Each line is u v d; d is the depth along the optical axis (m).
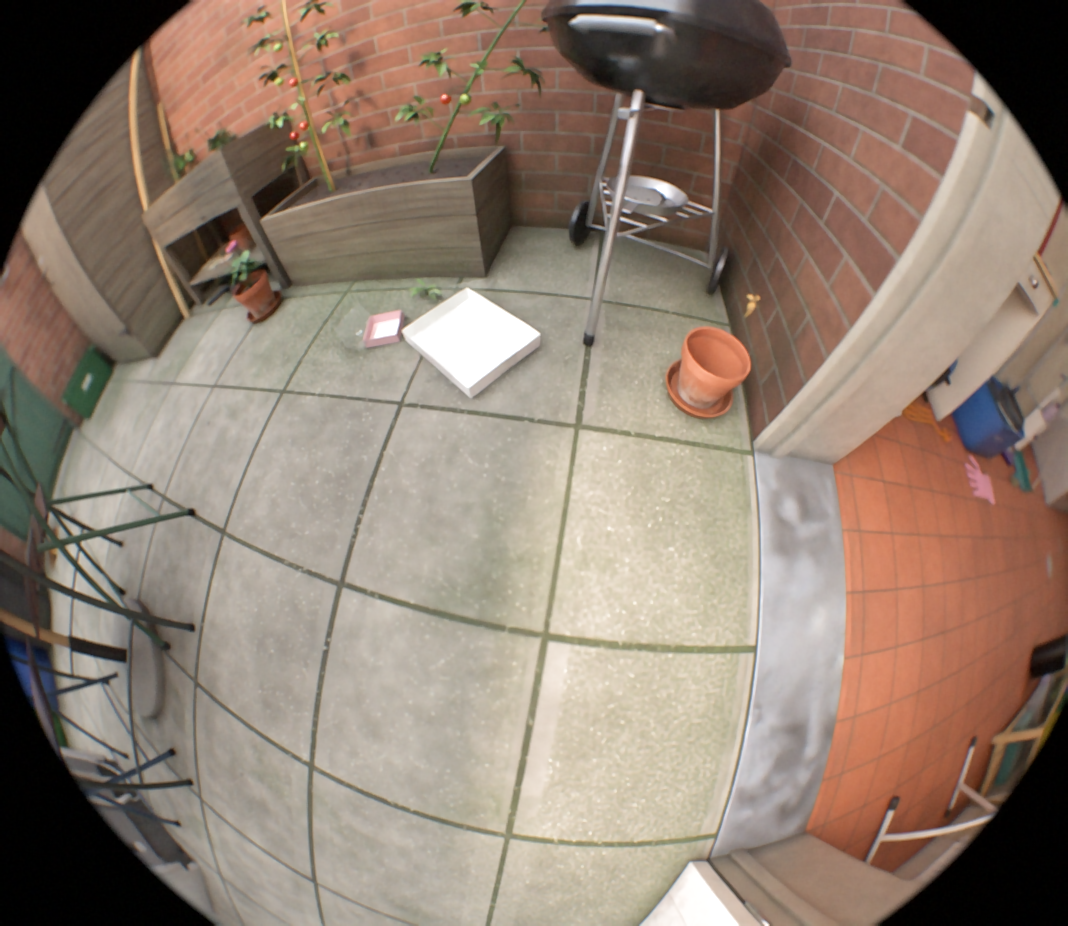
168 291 0.899
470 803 0.403
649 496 0.667
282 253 0.879
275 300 0.982
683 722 0.472
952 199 0.123
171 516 0.542
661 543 0.625
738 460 0.700
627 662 0.530
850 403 0.497
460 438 0.726
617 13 0.211
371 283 0.993
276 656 0.503
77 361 0.700
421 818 0.376
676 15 0.182
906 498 0.644
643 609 0.572
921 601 0.510
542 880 0.311
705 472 0.689
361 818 0.357
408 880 0.284
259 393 0.801
